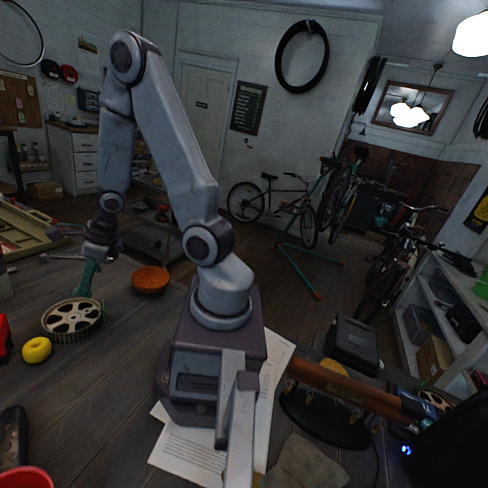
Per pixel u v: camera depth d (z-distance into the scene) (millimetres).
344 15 2826
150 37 3849
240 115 3677
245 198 3849
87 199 3420
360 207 4678
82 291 526
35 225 979
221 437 292
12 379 488
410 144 4576
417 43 3379
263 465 455
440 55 3556
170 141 375
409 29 3080
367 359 734
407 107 4459
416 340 2059
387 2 2659
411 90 4360
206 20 3444
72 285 747
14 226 920
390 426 562
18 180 2633
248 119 3649
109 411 477
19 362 519
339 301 2576
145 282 817
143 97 366
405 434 550
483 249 2100
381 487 467
